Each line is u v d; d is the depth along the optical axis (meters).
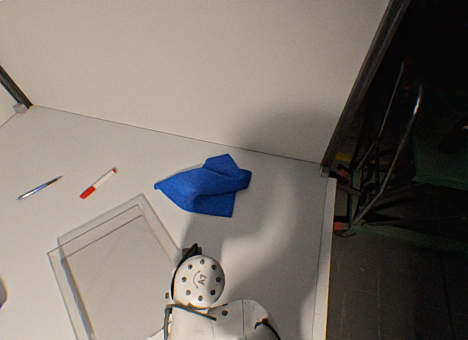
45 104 1.089
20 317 0.672
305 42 0.622
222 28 0.647
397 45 2.747
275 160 0.944
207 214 0.823
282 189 0.874
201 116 0.900
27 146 0.986
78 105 1.036
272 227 0.797
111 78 0.875
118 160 0.949
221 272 0.387
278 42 0.637
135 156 0.959
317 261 0.739
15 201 0.857
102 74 0.872
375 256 1.536
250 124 0.869
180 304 0.361
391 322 1.352
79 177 0.907
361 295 1.420
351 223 1.436
